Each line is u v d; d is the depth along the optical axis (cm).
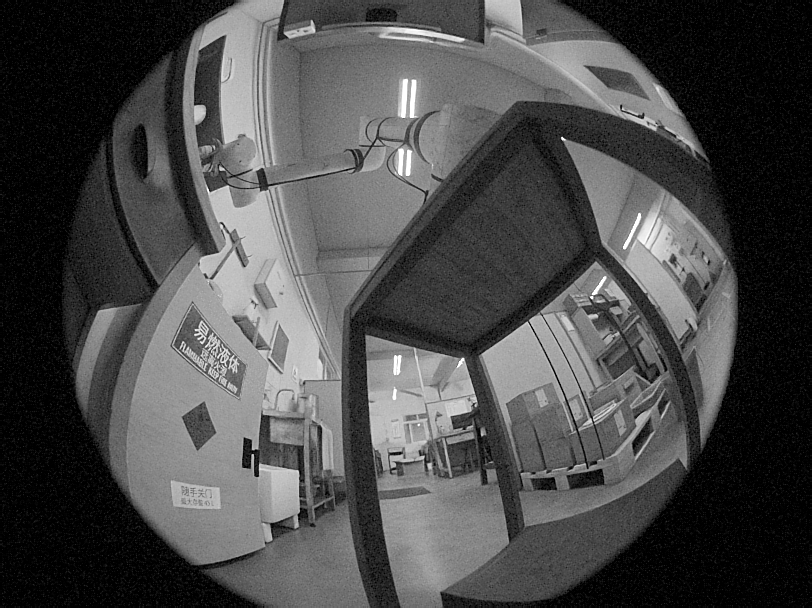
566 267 35.4
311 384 233.8
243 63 46.5
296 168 59.9
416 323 41.6
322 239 349.6
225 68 28.8
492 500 83.8
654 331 15.6
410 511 99.4
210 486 22.3
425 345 42.8
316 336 322.0
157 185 11.6
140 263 12.4
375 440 762.1
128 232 8.5
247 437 50.3
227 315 54.6
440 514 82.8
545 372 147.5
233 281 114.2
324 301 397.9
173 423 21.3
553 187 22.6
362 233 354.0
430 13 38.1
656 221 215.8
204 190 21.2
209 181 69.6
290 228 223.2
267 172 53.8
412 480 282.4
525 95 179.6
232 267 112.7
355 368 28.2
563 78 95.6
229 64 28.9
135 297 14.8
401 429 803.8
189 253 22.4
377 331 37.0
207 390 38.3
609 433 41.6
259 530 27.4
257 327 121.6
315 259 341.6
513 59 107.9
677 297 106.5
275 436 106.3
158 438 14.4
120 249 8.1
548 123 11.8
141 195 9.0
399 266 27.2
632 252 201.5
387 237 367.0
